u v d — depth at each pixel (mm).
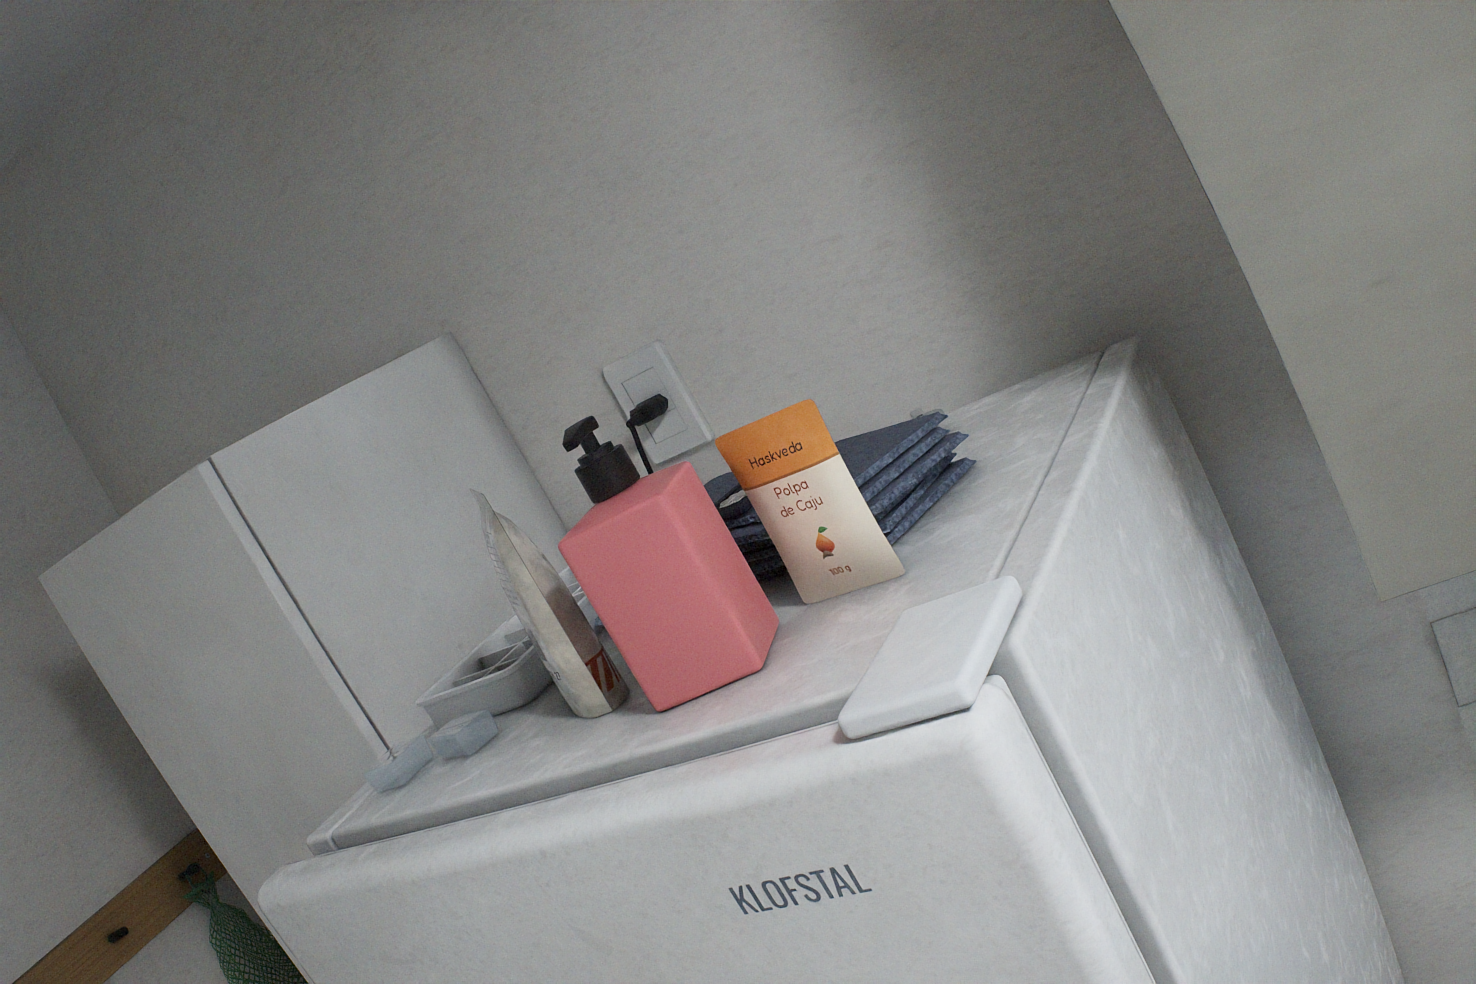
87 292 1682
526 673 978
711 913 677
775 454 799
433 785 901
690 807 654
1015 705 620
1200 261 1070
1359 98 682
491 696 984
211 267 1559
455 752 954
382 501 1264
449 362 1413
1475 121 656
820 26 1127
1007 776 570
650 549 757
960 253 1160
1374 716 1161
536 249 1348
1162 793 721
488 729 968
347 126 1385
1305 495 1110
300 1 1344
